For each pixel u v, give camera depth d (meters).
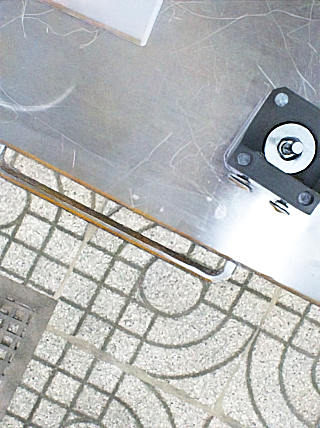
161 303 1.260
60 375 1.283
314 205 0.261
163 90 0.310
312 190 0.260
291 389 1.269
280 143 0.280
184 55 0.308
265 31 0.305
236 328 1.260
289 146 0.263
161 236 1.245
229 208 0.315
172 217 0.316
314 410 1.272
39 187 0.423
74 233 1.250
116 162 0.314
